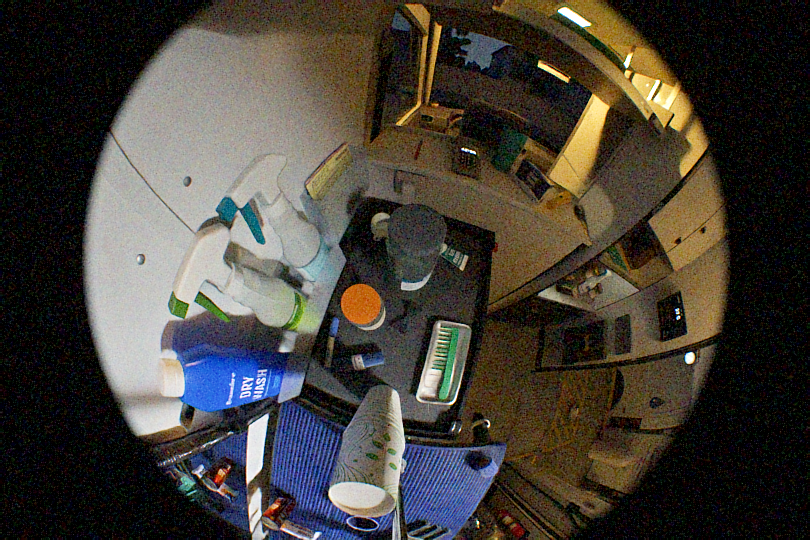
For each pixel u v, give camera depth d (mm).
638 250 311
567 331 934
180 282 54
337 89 199
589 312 726
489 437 296
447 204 532
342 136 313
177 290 51
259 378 133
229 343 148
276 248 250
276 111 123
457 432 272
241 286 124
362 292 329
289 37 53
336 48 121
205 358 66
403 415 318
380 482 55
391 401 257
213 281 90
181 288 54
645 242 269
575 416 724
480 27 162
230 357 99
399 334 416
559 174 614
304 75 119
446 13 124
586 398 860
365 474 60
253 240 186
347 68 178
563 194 413
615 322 489
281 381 181
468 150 431
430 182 477
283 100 121
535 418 879
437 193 506
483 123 436
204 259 77
